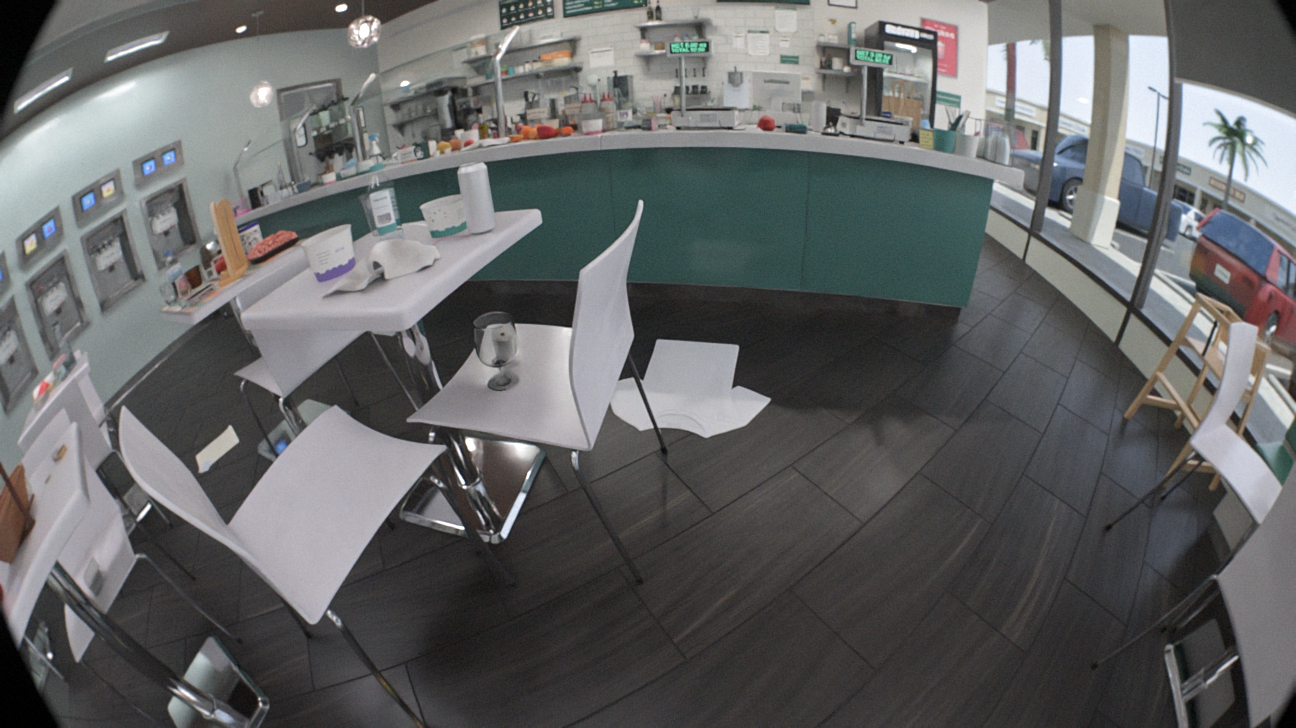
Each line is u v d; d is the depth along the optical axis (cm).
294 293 71.5
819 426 145.0
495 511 115.6
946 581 89.8
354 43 203.7
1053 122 223.8
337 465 72.3
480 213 85.8
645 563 104.7
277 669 64.1
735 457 135.3
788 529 111.0
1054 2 164.1
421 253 71.5
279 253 111.8
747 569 101.6
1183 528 72.0
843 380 166.3
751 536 110.1
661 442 136.3
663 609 93.5
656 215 208.2
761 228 201.4
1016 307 219.3
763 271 213.2
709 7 357.1
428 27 399.7
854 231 191.8
